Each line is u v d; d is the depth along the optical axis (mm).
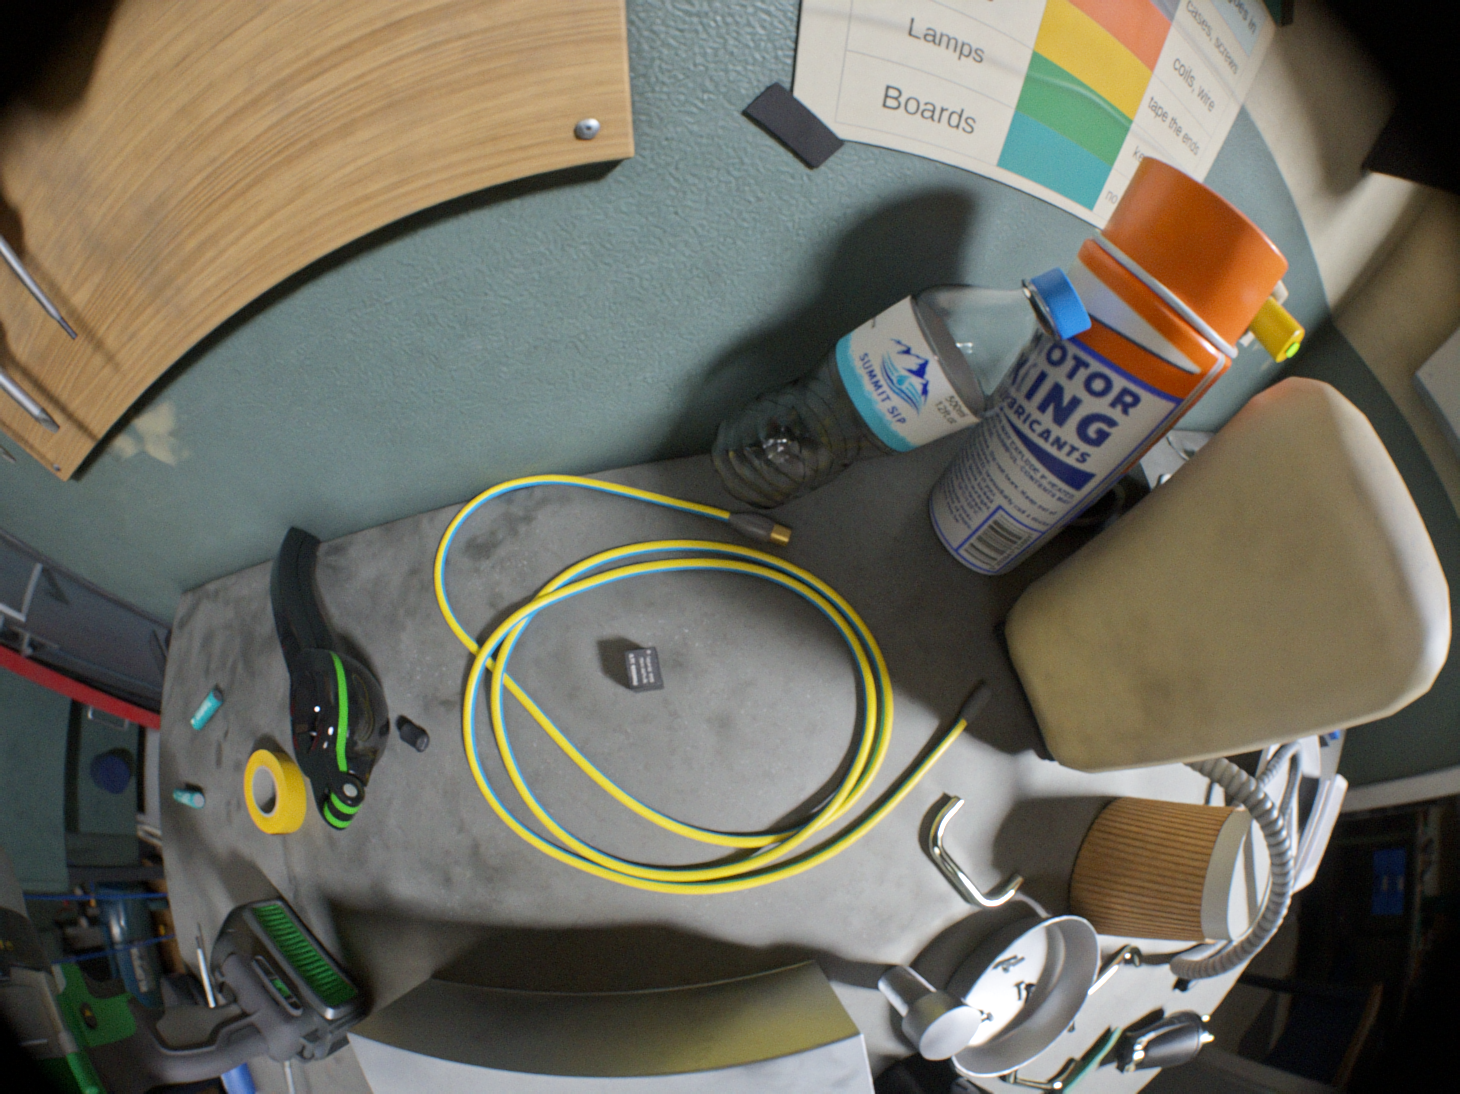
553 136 85
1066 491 155
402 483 233
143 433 92
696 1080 69
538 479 262
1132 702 110
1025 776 184
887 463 278
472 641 214
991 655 218
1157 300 70
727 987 133
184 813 127
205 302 68
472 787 184
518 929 149
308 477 194
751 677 215
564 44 54
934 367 129
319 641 174
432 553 244
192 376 94
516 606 230
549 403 215
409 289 127
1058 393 131
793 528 254
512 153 86
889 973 135
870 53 67
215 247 54
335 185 67
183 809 129
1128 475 195
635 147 103
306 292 103
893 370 140
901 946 146
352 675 160
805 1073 70
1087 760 138
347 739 142
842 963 144
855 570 242
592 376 206
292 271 85
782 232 148
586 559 243
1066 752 151
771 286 175
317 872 142
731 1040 90
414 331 147
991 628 226
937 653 220
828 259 163
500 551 245
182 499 147
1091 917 120
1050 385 133
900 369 138
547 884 163
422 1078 52
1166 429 102
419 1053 60
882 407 152
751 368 224
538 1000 122
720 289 173
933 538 253
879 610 232
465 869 162
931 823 178
